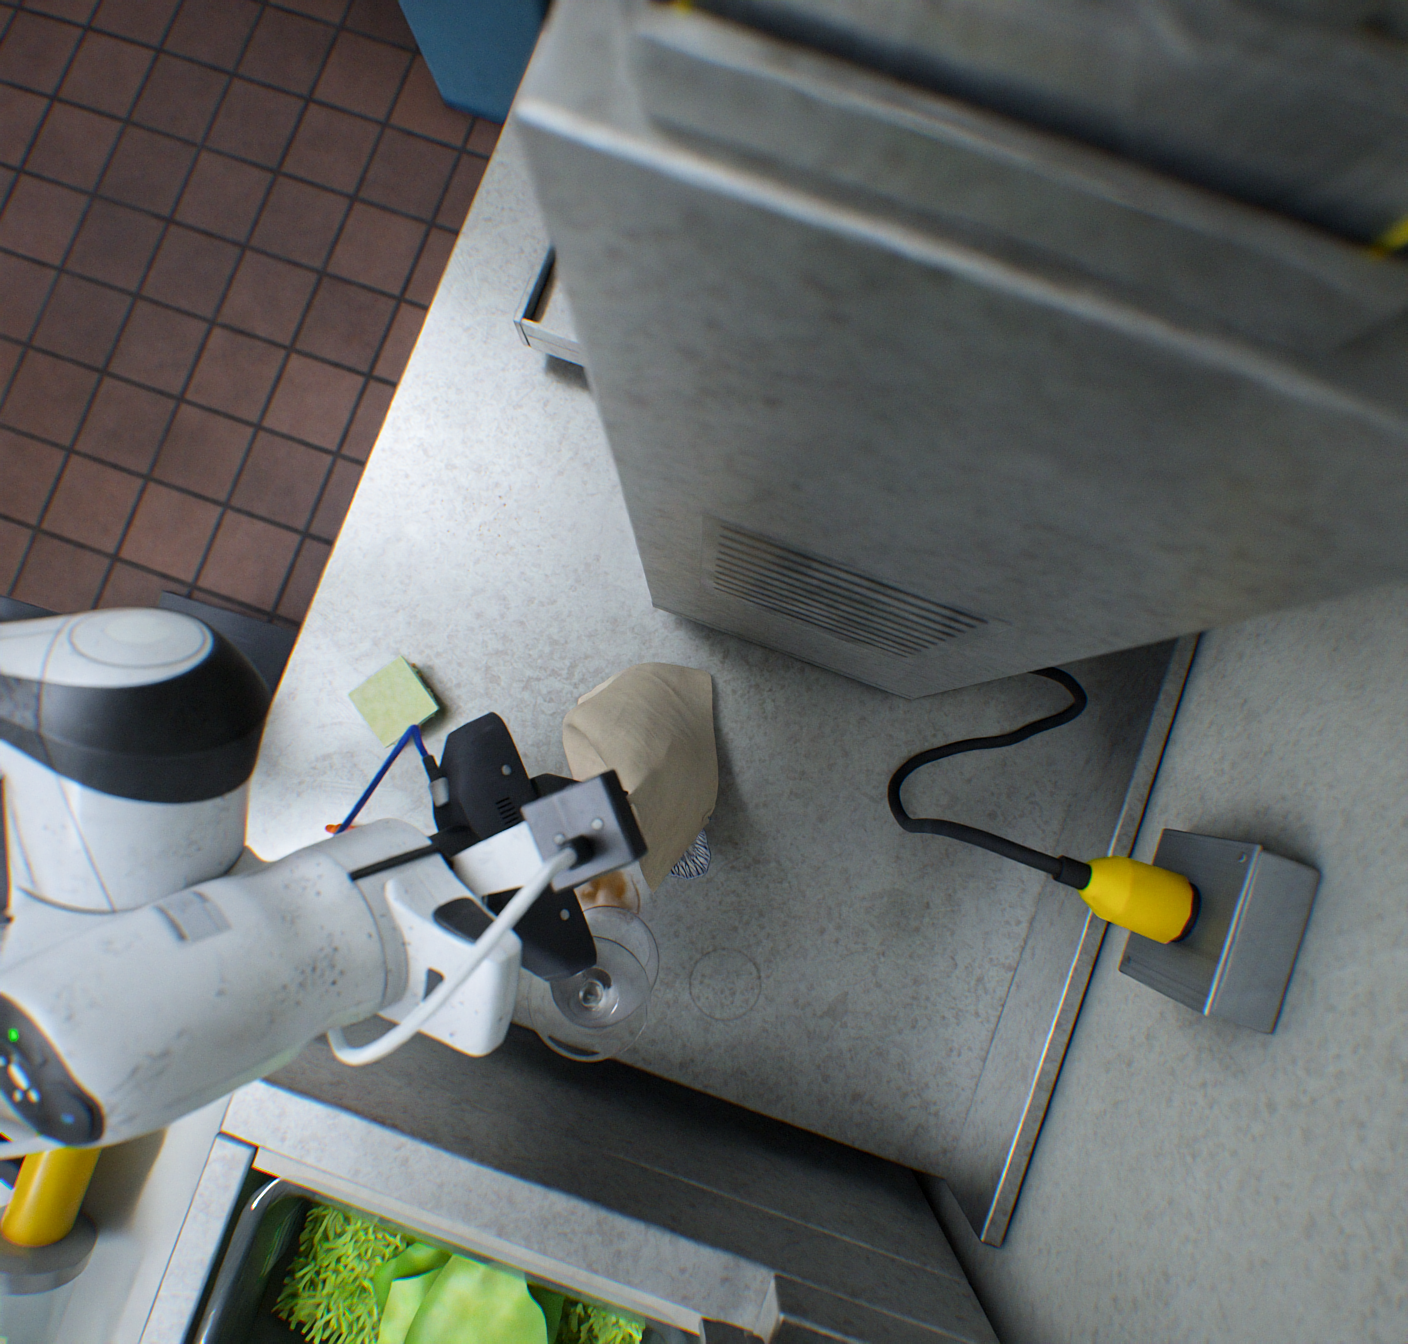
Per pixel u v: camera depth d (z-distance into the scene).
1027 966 0.774
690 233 0.193
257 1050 0.348
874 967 0.795
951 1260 0.682
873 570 0.410
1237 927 0.494
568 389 0.829
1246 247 0.150
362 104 1.644
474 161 1.638
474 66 1.494
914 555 0.365
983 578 0.362
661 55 0.155
